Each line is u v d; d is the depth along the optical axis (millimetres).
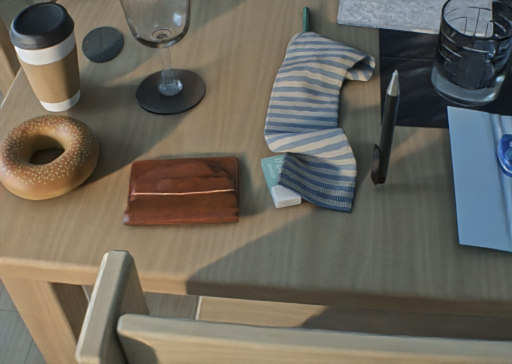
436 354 445
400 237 616
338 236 619
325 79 749
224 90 757
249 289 595
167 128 719
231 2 871
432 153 684
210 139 706
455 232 617
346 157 662
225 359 472
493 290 574
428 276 587
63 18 675
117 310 480
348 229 624
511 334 760
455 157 663
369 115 723
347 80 762
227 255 609
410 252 605
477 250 603
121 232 630
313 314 789
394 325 775
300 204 646
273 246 614
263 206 645
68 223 638
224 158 683
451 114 703
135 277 519
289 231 625
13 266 615
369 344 451
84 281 618
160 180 662
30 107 750
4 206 654
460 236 600
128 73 782
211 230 628
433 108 727
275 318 787
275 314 791
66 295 744
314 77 747
